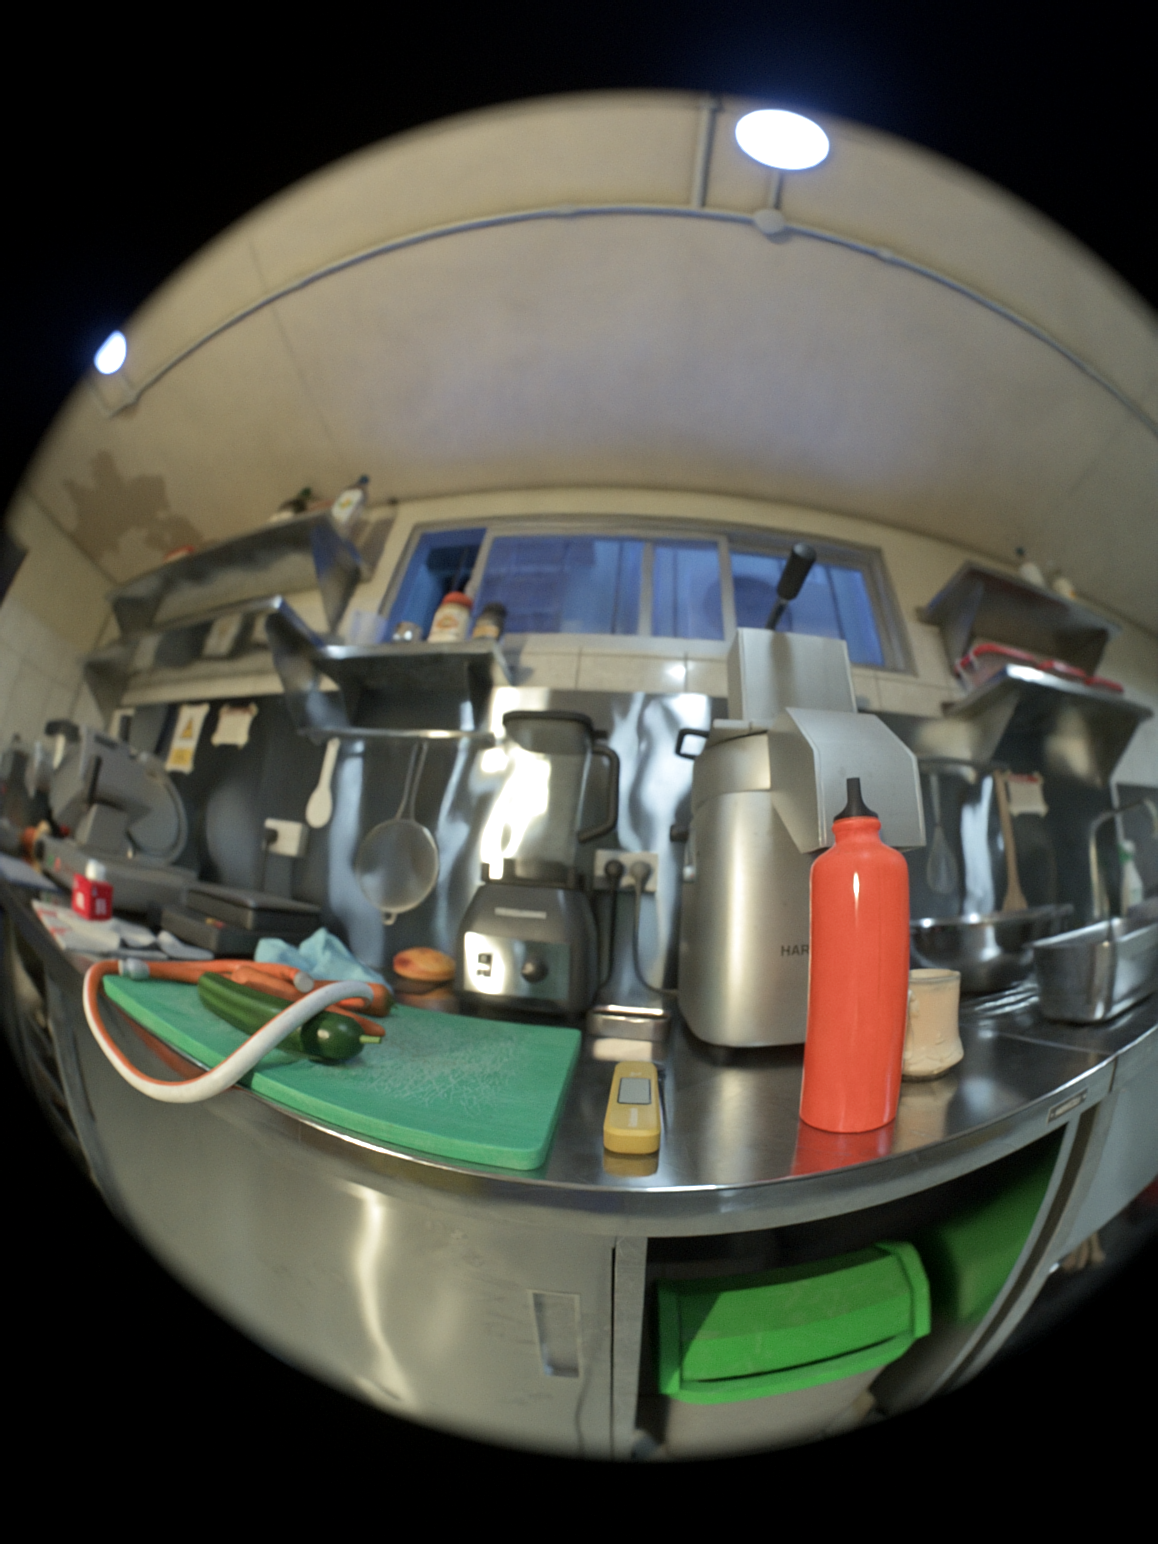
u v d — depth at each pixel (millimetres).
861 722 446
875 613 1222
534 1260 176
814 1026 270
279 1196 164
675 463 1150
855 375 774
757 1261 628
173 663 884
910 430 895
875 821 303
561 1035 443
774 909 459
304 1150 162
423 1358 110
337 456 984
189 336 318
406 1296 146
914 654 1109
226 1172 159
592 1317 157
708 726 1002
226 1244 118
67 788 367
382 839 897
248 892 690
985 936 537
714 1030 433
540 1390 107
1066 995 324
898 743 408
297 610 1088
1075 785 1008
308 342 566
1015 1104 192
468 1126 207
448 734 914
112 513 728
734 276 562
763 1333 206
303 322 498
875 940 260
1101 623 909
